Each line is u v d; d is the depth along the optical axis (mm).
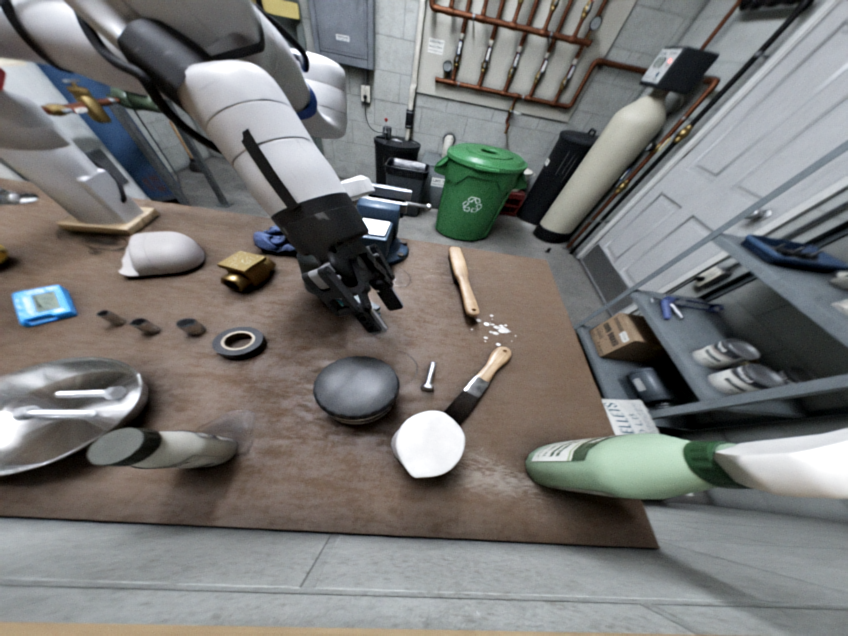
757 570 244
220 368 353
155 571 155
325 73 361
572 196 2135
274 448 299
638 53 1865
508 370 422
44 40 310
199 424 304
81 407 288
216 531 241
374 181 2841
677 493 189
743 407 875
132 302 403
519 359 441
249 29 182
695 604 164
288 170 193
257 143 183
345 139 2489
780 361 1009
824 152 1013
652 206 1737
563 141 2132
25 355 327
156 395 318
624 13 1700
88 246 467
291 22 1883
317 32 1798
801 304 716
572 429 369
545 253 2377
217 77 164
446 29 1813
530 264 653
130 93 1299
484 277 586
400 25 1820
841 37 1033
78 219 477
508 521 285
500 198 1962
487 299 535
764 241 909
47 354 332
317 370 372
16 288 389
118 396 295
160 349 359
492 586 168
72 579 139
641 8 1687
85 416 276
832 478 122
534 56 1902
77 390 299
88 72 333
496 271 609
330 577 164
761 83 1267
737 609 161
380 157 2307
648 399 1196
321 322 431
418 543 250
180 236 453
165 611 118
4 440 259
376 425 333
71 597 123
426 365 405
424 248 630
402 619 125
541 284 601
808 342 950
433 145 2485
